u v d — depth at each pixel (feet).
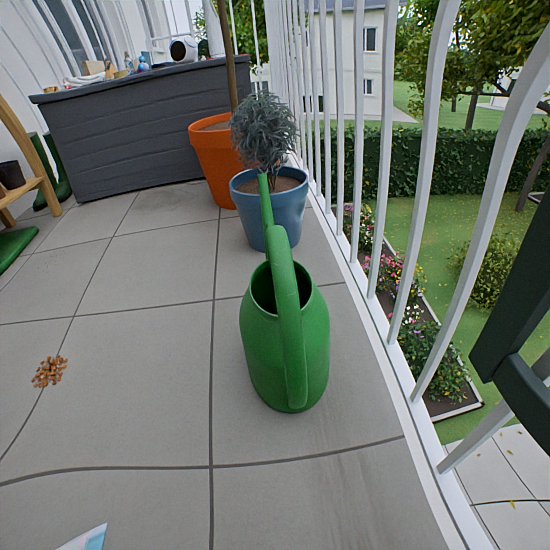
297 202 2.582
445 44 0.732
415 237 1.173
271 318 1.388
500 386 0.610
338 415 1.641
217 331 2.210
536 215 0.464
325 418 1.635
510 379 0.576
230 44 2.706
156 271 2.827
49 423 1.633
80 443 1.533
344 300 2.348
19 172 3.476
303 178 2.778
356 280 2.018
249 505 1.276
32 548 1.209
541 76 0.500
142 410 1.726
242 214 2.684
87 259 3.122
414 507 1.190
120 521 1.229
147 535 1.183
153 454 1.498
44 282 2.866
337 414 1.646
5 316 2.479
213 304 2.433
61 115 3.525
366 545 1.103
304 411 1.683
